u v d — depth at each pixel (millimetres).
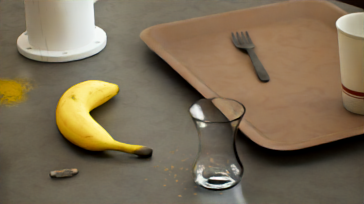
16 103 1370
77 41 1493
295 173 1195
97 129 1242
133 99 1373
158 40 1512
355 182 1174
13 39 1561
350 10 1633
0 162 1233
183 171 1205
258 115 1319
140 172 1205
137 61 1479
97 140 1231
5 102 1374
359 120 1300
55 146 1265
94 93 1330
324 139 1220
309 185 1171
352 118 1306
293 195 1153
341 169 1200
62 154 1247
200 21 1552
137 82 1418
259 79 1412
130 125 1308
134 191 1168
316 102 1347
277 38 1534
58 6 1462
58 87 1410
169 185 1178
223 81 1409
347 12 1626
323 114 1317
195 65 1456
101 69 1458
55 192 1170
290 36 1539
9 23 1618
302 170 1201
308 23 1582
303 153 1236
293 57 1473
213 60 1470
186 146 1257
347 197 1146
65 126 1255
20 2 1697
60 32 1479
